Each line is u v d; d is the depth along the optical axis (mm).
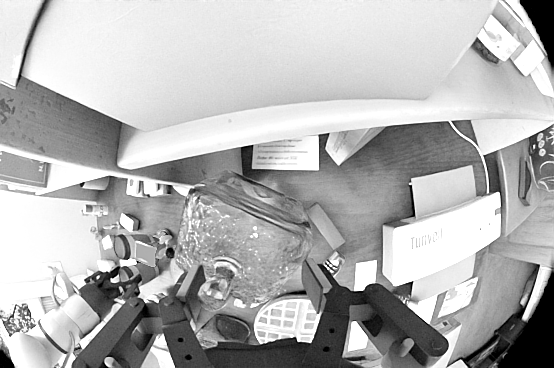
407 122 67
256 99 68
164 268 388
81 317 119
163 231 384
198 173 213
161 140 91
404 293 226
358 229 288
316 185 325
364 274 265
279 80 56
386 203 279
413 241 197
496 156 164
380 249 266
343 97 64
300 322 249
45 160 55
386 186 285
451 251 164
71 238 516
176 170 173
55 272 361
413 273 185
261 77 55
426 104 55
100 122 91
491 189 191
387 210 276
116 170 104
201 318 336
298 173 338
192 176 199
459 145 233
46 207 416
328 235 293
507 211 116
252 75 53
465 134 228
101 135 92
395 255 207
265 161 360
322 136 337
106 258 470
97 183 466
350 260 280
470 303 127
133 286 257
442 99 52
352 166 311
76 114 72
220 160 277
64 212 511
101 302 177
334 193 313
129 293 233
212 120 83
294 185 337
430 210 224
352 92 60
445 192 217
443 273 182
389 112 61
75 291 154
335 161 318
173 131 90
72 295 141
